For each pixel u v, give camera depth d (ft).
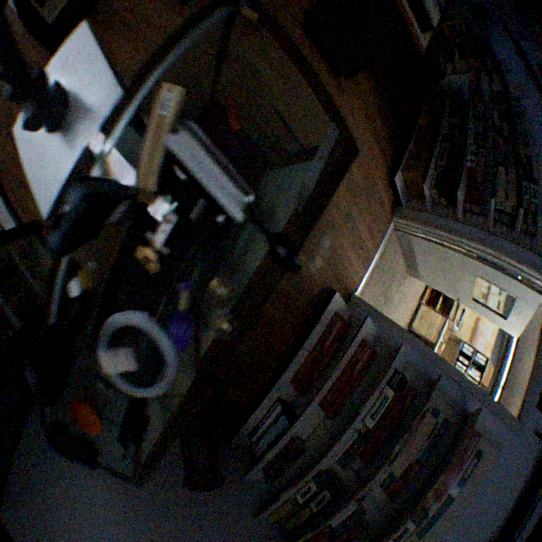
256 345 5.505
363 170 5.563
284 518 3.425
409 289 8.852
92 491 1.302
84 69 0.658
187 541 1.957
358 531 2.263
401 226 6.547
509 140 2.321
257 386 5.948
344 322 5.461
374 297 7.364
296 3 3.307
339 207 5.500
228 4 0.645
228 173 0.836
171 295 2.397
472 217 3.686
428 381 3.332
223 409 5.663
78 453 0.874
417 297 9.723
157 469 2.980
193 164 0.779
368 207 6.012
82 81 0.689
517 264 1.955
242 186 0.878
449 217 4.496
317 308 6.097
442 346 7.611
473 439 1.437
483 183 3.273
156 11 2.194
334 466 4.006
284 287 5.391
